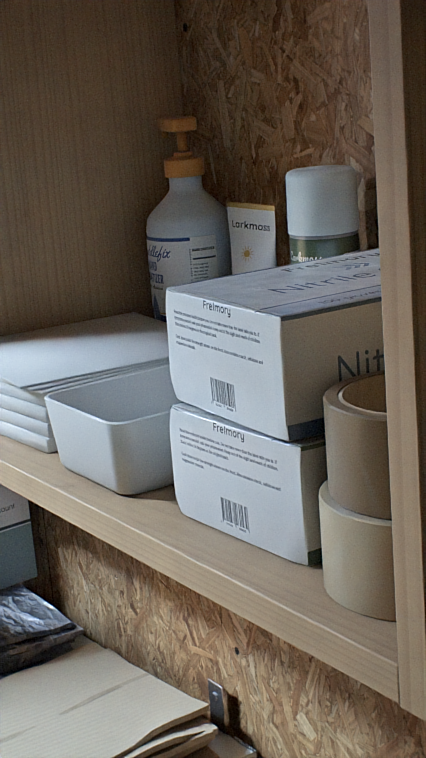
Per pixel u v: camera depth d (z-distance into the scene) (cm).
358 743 110.3
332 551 61.4
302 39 97.4
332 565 61.7
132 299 112.9
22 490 86.1
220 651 126.9
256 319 65.2
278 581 65.0
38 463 86.8
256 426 67.3
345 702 110.6
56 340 101.1
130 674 132.3
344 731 111.7
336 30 94.0
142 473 78.4
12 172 104.6
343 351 65.7
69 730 122.5
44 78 104.8
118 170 110.0
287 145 101.6
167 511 76.0
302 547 66.2
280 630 62.8
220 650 126.9
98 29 106.8
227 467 70.0
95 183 109.0
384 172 49.8
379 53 48.7
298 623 61.4
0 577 153.3
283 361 63.9
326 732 114.1
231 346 67.8
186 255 105.3
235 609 66.0
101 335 101.5
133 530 73.8
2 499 151.4
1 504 151.5
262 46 101.7
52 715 125.8
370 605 60.0
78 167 107.8
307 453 65.0
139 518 75.3
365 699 108.1
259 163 105.1
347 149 95.7
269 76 101.7
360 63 92.6
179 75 111.8
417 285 49.9
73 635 144.0
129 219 111.4
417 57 48.0
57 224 107.6
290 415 64.8
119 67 108.4
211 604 126.5
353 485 59.7
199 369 71.3
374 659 56.9
